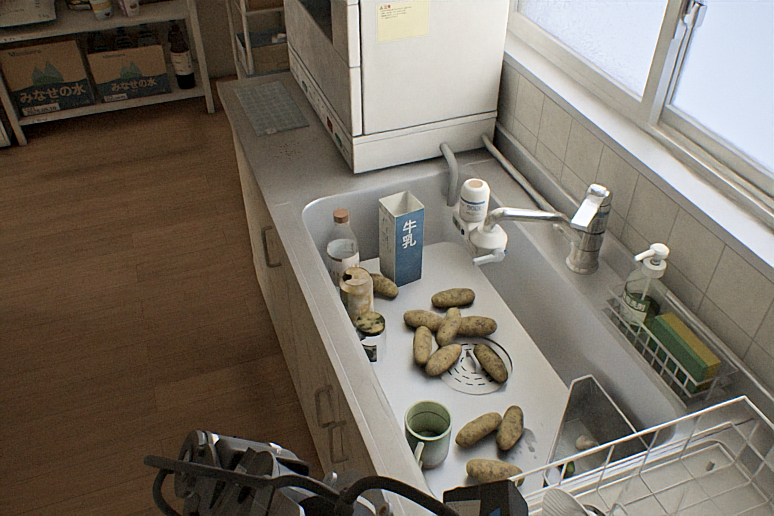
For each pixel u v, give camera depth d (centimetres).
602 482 94.8
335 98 155.6
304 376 174.7
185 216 289.4
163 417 210.0
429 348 139.7
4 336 236.6
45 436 204.9
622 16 125.9
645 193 118.8
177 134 342.3
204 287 255.2
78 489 191.3
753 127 108.0
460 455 123.7
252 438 203.9
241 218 288.1
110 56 327.7
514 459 123.0
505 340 145.3
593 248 126.9
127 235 279.6
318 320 121.2
